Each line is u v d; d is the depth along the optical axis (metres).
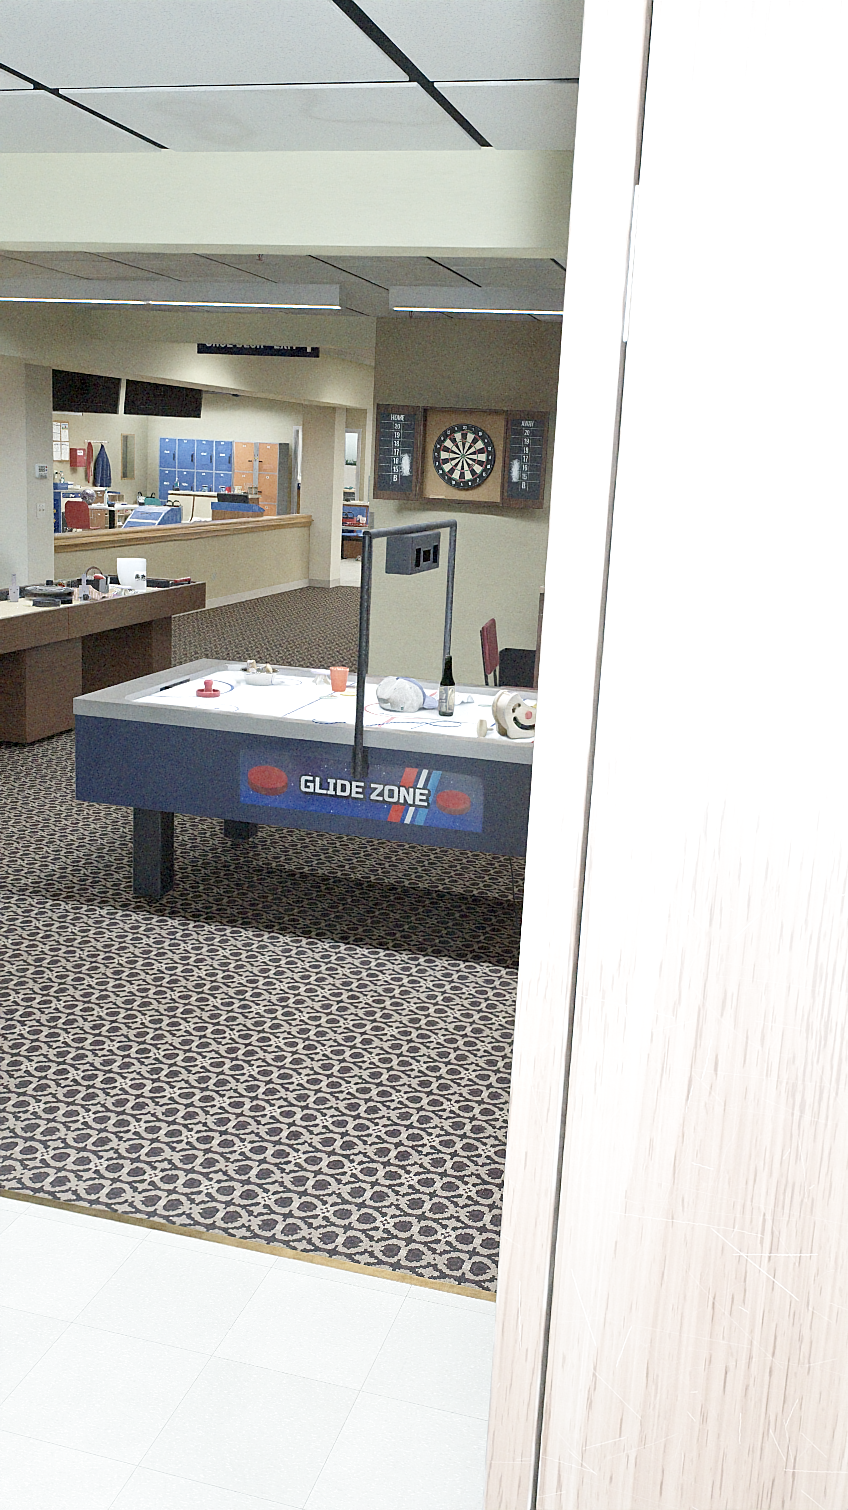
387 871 5.647
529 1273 0.462
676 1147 0.436
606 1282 0.452
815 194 0.371
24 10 1.687
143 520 17.321
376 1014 4.211
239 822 5.862
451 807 4.613
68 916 4.925
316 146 2.363
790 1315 0.437
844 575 0.388
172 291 7.939
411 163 2.362
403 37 1.714
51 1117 3.472
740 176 0.375
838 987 0.412
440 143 2.290
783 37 0.366
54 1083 3.655
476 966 4.649
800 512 0.388
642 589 0.405
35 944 4.639
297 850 5.875
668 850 0.418
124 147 2.451
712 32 0.370
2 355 9.092
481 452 9.375
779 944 0.414
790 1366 0.440
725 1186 0.434
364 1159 3.347
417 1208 3.143
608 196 0.387
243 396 23.665
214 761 4.820
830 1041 0.416
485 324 9.248
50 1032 3.964
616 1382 0.459
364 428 23.197
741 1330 0.443
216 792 4.842
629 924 0.426
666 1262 0.445
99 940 4.707
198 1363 2.576
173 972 4.459
